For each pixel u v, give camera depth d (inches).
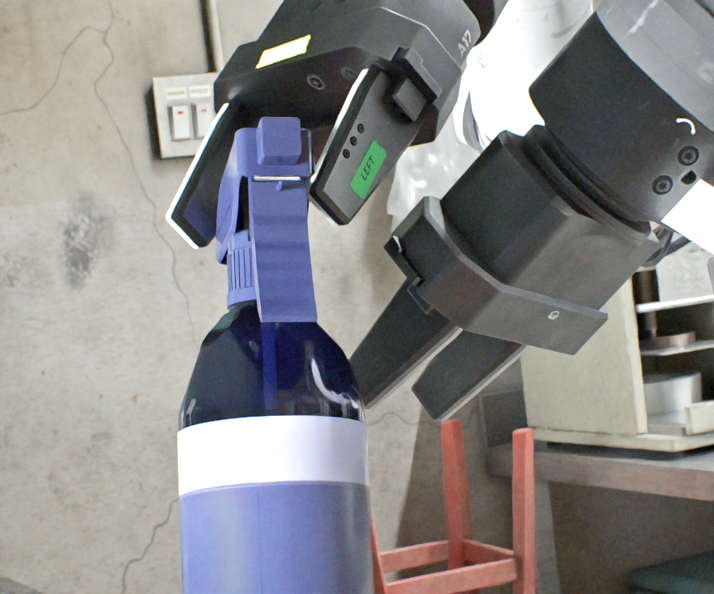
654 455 99.69
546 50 37.53
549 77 28.89
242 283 28.57
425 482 110.93
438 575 96.94
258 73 30.39
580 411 104.04
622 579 116.90
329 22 29.78
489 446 112.27
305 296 27.03
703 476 92.62
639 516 117.54
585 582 115.70
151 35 103.94
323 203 27.84
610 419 101.39
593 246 29.34
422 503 110.82
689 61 27.37
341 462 27.47
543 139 29.59
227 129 31.03
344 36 29.03
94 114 102.42
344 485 27.42
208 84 104.70
